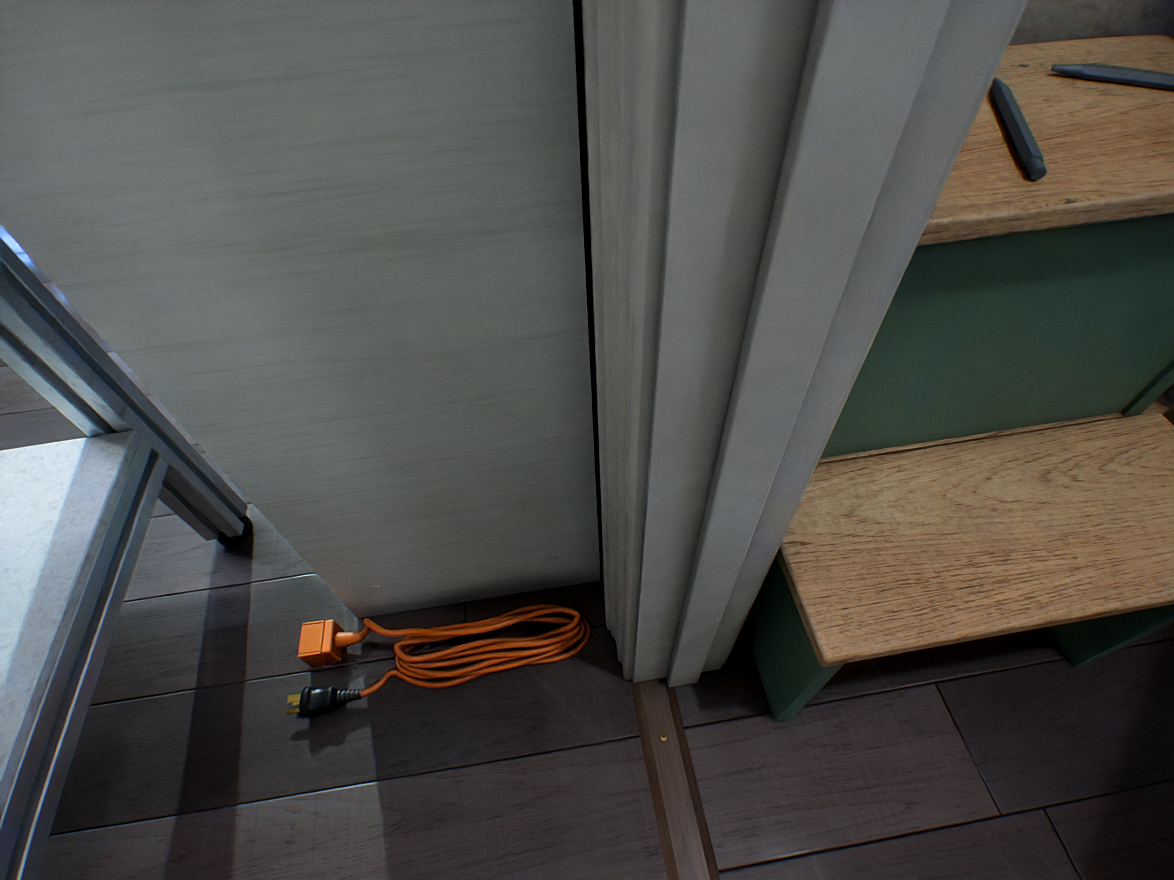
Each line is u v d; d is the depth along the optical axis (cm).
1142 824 54.4
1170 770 57.1
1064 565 45.2
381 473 49.3
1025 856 53.4
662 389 27.4
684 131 18.2
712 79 17.1
